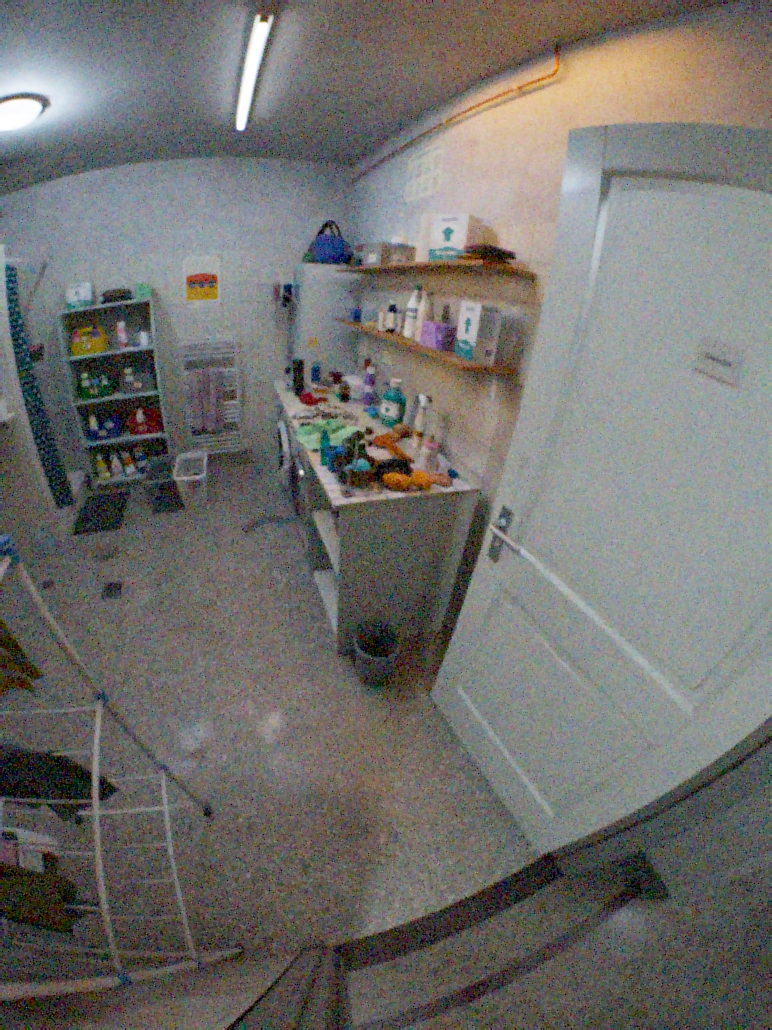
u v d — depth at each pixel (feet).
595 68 1.672
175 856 3.085
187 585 6.954
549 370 2.632
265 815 3.768
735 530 1.621
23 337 5.579
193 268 7.984
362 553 4.965
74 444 9.153
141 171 5.946
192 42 1.852
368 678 5.488
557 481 2.821
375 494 4.648
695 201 1.248
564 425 2.671
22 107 1.597
